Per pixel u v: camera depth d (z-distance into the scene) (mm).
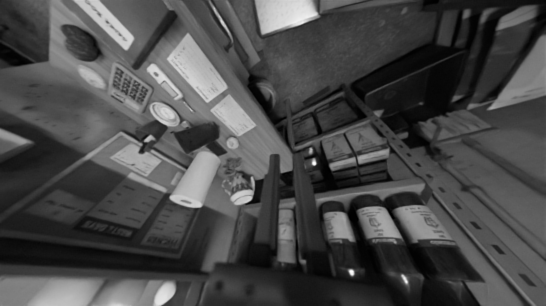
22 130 329
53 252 312
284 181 957
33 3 866
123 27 291
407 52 854
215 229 670
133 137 512
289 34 849
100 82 402
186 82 381
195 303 379
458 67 693
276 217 92
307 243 76
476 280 305
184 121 481
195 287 392
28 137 333
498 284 471
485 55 660
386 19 757
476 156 693
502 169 620
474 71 721
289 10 666
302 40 864
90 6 271
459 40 722
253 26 838
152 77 381
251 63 808
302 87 1083
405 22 758
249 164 658
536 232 489
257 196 1062
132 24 285
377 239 416
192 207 598
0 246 269
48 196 322
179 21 284
